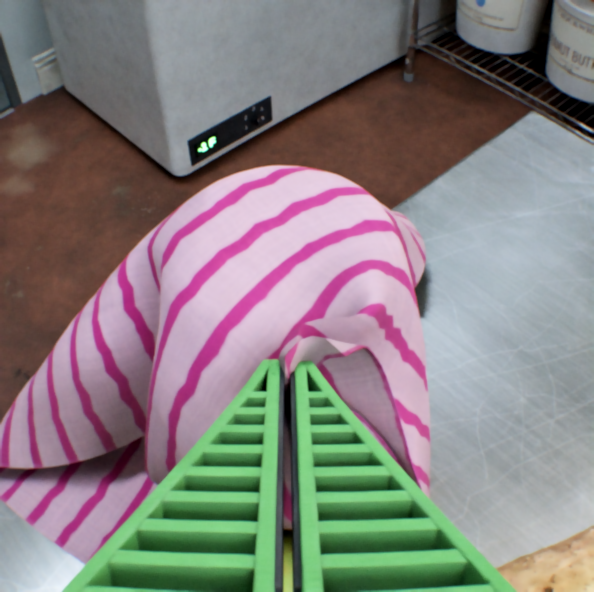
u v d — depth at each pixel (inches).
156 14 51.28
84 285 58.40
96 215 63.86
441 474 11.19
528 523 10.56
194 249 8.24
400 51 77.12
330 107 73.80
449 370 12.48
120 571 3.46
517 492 10.92
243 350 7.57
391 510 4.15
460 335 12.97
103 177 67.32
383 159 68.11
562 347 12.74
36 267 59.86
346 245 8.07
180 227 8.51
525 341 12.85
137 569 3.46
